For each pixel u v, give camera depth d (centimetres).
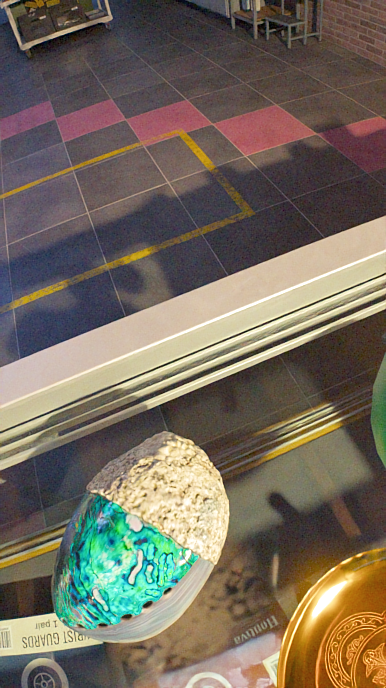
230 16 344.8
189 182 202.7
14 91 341.8
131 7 482.7
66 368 32.2
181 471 22.5
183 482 22.1
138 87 290.0
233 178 198.9
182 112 251.5
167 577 19.7
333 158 197.2
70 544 21.7
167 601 19.9
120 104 275.7
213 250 170.9
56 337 156.9
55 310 165.4
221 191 194.1
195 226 181.8
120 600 19.4
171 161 217.3
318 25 301.2
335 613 19.7
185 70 296.9
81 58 364.9
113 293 165.7
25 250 192.5
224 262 165.8
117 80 307.2
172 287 162.4
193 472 22.7
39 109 299.5
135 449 25.5
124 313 158.6
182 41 345.6
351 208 173.2
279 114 231.8
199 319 32.9
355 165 191.3
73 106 289.4
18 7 396.2
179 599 20.4
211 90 266.1
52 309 166.1
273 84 258.8
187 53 321.7
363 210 171.4
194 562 20.5
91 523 21.5
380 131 207.2
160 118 251.1
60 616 20.9
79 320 160.1
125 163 224.0
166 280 165.2
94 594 19.7
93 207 203.6
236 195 190.2
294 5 314.4
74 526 22.5
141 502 21.2
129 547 20.1
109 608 19.4
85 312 162.0
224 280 35.0
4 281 181.8
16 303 171.7
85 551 20.7
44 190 222.2
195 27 369.8
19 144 266.3
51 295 171.0
